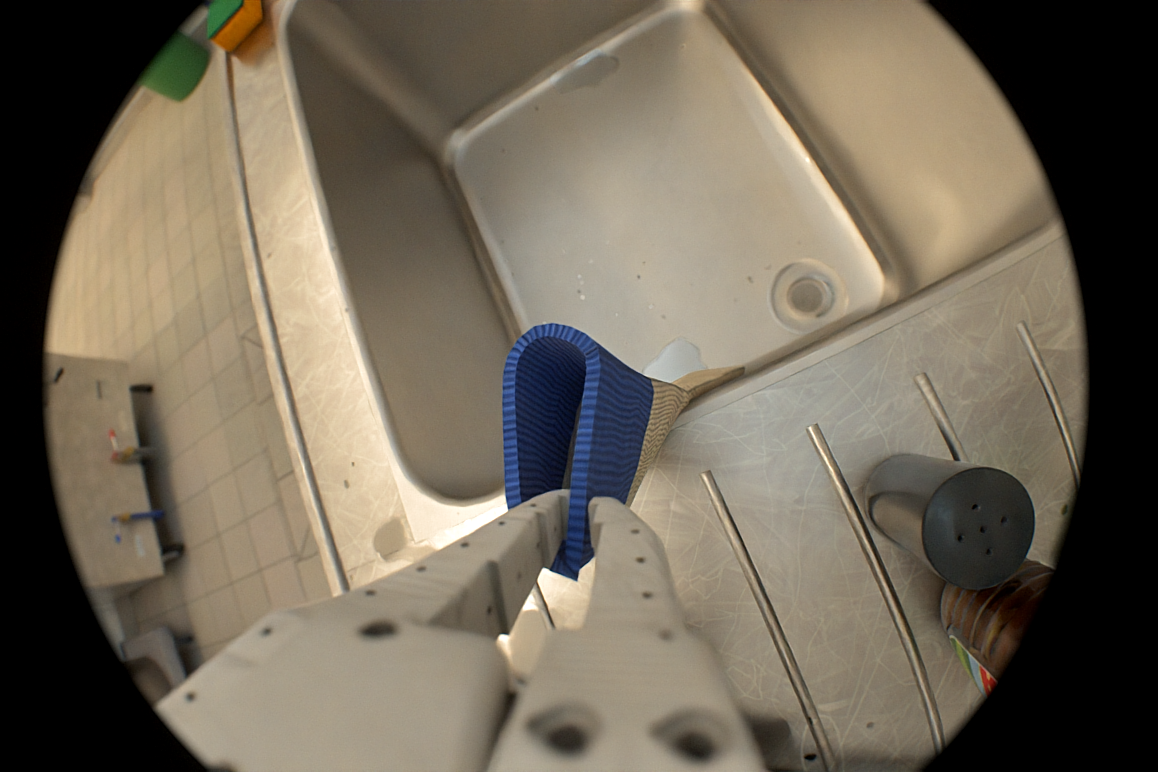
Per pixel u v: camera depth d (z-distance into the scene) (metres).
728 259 0.606
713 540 0.259
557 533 0.106
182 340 1.839
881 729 0.219
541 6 0.597
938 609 0.217
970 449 0.219
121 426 1.646
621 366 0.132
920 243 0.452
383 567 0.330
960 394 0.223
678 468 0.269
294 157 0.401
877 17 0.327
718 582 0.256
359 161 0.480
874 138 0.438
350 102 0.524
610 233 0.661
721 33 0.622
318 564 1.480
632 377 0.138
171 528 1.779
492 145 0.739
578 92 0.697
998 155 0.282
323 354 0.366
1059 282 0.206
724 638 0.252
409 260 0.489
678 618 0.063
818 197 0.571
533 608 0.290
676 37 0.652
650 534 0.086
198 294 1.826
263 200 0.410
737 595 0.252
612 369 0.125
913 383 0.232
